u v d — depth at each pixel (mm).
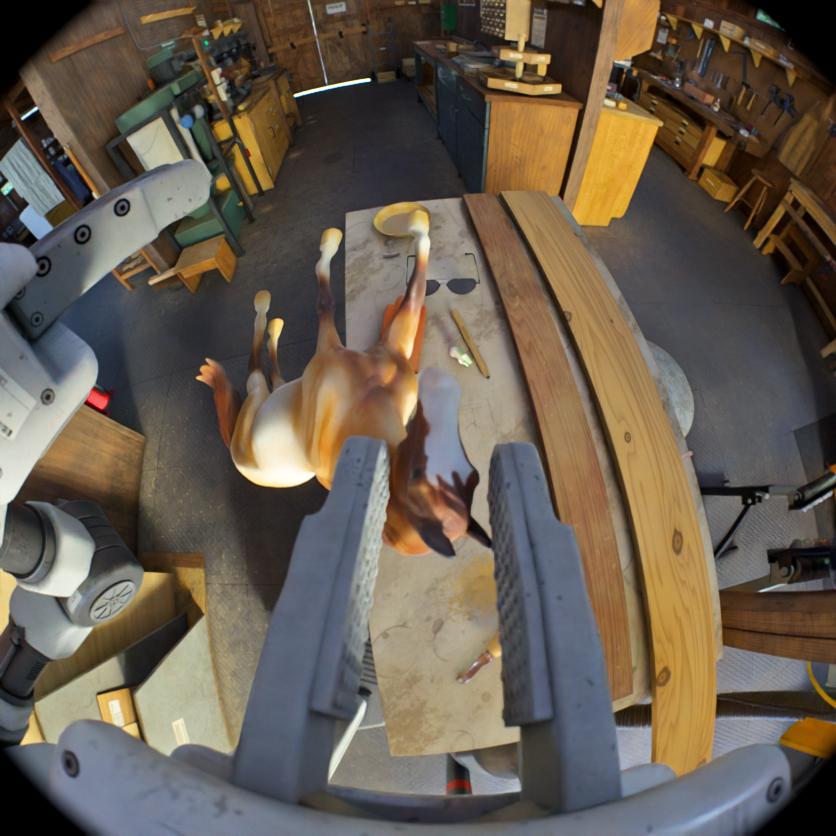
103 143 929
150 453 1520
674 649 370
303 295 1829
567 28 861
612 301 619
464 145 1776
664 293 1715
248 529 1352
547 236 700
